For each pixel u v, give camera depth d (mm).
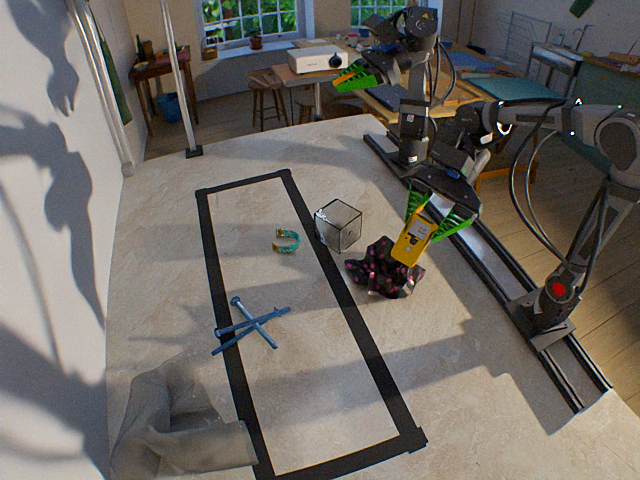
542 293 608
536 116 474
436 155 580
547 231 2145
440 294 740
